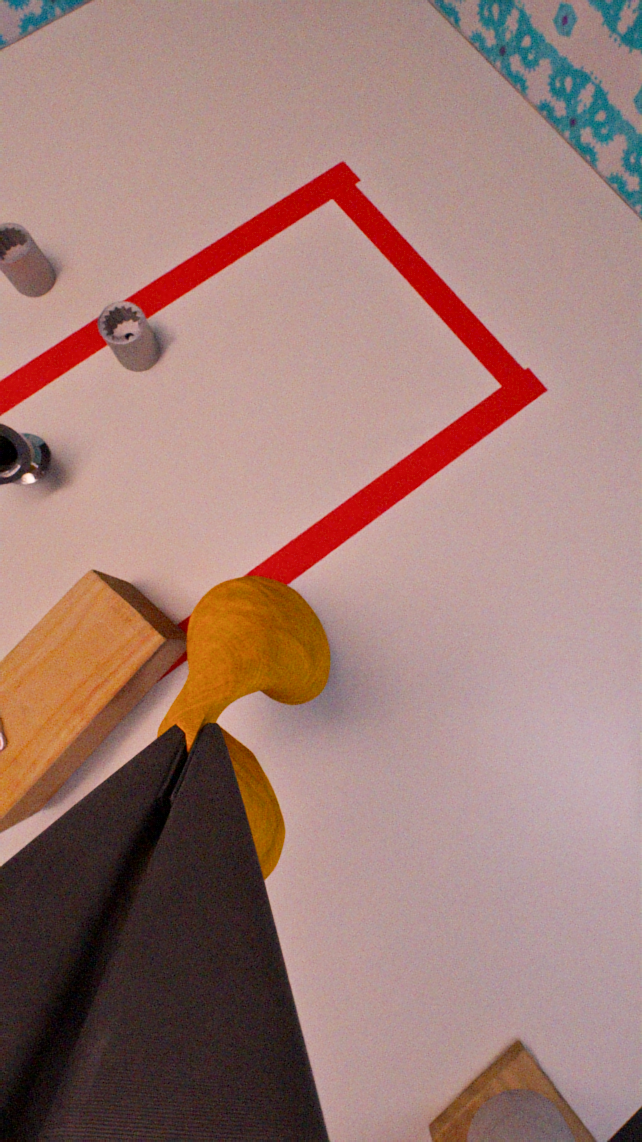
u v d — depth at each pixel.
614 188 0.561
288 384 0.509
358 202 0.545
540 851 0.449
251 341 0.514
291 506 0.489
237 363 0.510
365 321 0.523
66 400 0.496
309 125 0.559
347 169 0.551
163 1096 0.065
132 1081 0.067
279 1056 0.071
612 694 0.474
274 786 0.448
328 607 0.475
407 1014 0.424
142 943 0.085
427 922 0.436
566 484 0.505
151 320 0.513
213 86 0.562
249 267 0.527
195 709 0.153
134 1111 0.064
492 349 0.524
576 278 0.543
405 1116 0.412
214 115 0.555
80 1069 0.068
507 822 0.452
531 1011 0.429
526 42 0.538
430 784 0.454
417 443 0.505
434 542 0.490
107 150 0.543
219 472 0.491
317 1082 0.413
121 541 0.477
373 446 0.502
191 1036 0.072
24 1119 0.067
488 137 0.567
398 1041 0.421
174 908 0.092
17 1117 0.065
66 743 0.362
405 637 0.474
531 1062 0.409
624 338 0.534
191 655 0.294
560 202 0.557
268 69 0.569
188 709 0.154
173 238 0.529
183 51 0.568
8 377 0.497
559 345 0.529
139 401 0.499
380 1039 0.420
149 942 0.085
